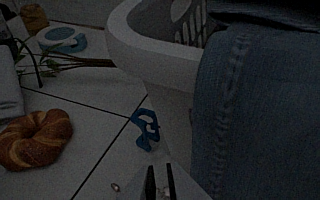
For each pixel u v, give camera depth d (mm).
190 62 180
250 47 165
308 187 169
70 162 387
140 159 383
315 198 171
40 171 379
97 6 653
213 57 167
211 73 166
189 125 262
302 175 167
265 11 226
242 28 225
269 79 154
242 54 163
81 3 668
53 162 389
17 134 393
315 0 246
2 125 453
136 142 397
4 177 376
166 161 378
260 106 157
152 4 275
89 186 356
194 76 182
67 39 602
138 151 394
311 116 149
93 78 536
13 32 709
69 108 474
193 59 180
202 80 168
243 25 230
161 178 358
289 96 151
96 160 387
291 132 157
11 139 381
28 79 547
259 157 177
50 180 367
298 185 172
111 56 224
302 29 214
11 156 367
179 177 90
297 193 176
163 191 344
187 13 366
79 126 439
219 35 179
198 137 192
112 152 395
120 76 535
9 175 378
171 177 99
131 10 242
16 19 769
